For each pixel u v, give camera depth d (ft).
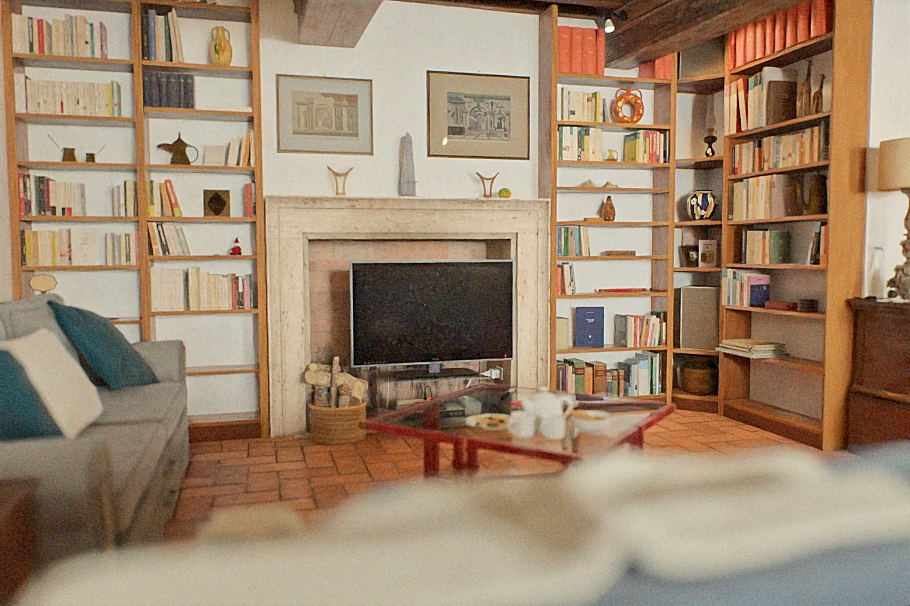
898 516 1.709
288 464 11.222
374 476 10.594
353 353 12.931
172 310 12.314
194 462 11.351
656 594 1.414
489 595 1.323
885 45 11.494
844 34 11.332
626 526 1.397
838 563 1.559
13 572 4.438
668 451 11.832
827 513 1.728
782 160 12.651
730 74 13.899
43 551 5.213
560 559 1.432
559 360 14.624
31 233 11.663
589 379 14.496
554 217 14.009
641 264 15.317
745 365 14.391
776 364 13.688
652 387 14.879
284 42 13.119
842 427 11.812
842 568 1.537
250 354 13.311
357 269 12.855
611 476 2.119
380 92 13.640
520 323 14.096
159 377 10.962
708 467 2.282
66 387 7.428
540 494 1.810
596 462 2.192
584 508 1.537
